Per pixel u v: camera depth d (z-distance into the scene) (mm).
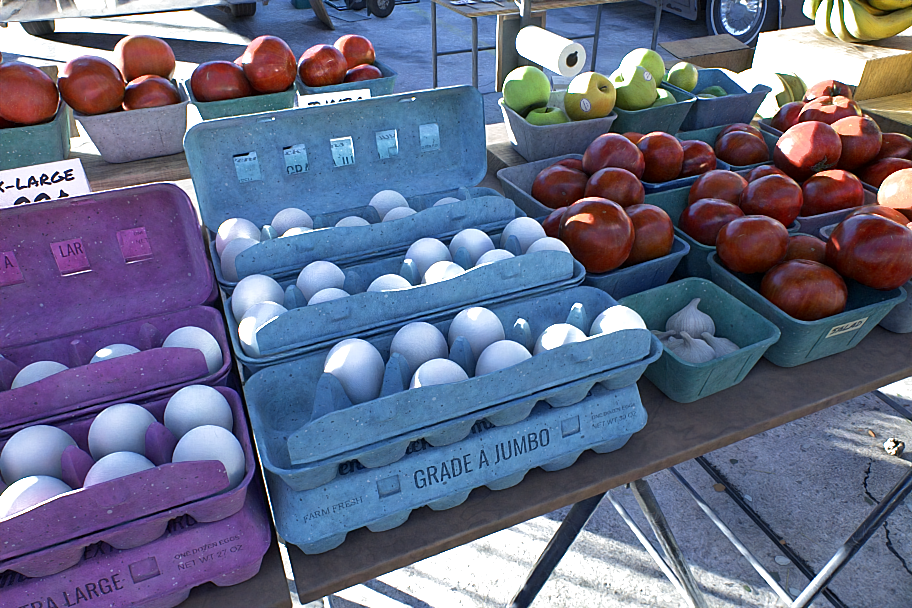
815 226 797
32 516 371
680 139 988
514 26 2199
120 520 394
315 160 718
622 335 492
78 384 460
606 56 4469
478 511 530
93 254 560
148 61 905
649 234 697
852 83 1178
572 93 955
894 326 706
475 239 614
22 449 414
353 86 960
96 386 466
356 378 479
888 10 1203
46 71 1927
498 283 566
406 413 442
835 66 1199
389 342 536
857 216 638
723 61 2884
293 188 721
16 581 405
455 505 528
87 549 423
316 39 4956
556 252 578
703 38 2939
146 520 396
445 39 4913
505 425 506
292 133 698
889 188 742
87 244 554
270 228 632
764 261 661
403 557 499
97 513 386
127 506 392
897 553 1329
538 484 552
